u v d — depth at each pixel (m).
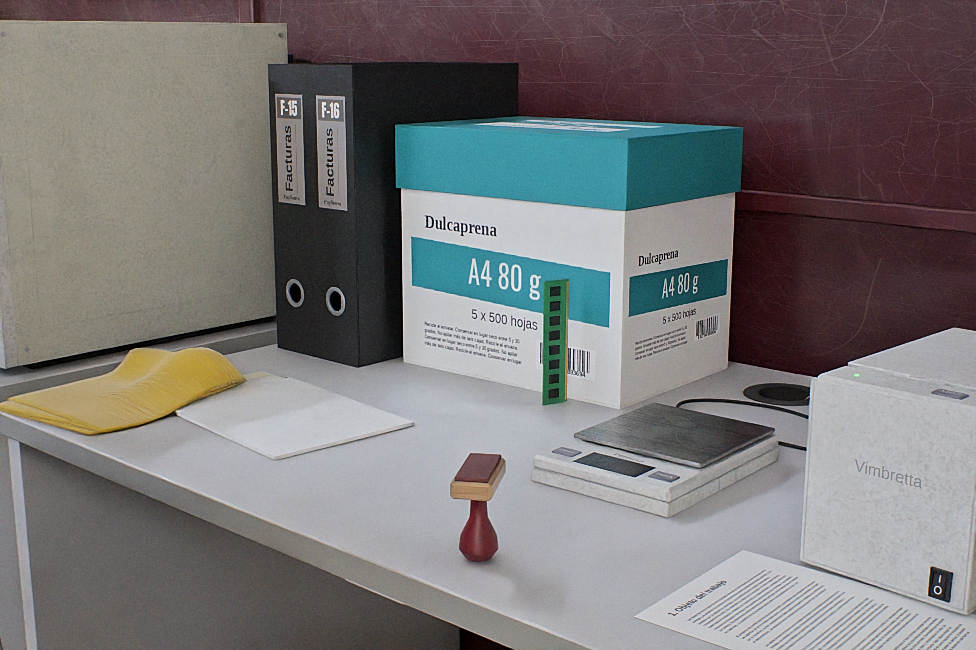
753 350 1.546
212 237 1.610
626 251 1.281
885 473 0.858
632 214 1.280
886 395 0.851
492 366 1.418
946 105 1.336
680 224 1.355
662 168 1.303
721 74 1.514
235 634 1.574
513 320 1.387
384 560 0.929
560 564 0.922
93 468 1.184
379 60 1.903
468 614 0.867
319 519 1.008
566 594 0.872
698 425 1.155
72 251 1.465
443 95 1.520
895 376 0.884
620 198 1.264
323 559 0.967
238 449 1.182
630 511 1.027
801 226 1.475
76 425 1.238
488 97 1.580
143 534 1.449
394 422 1.252
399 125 1.443
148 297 1.552
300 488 1.078
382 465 1.138
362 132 1.431
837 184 1.435
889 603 0.855
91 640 1.416
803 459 1.156
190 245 1.587
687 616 0.836
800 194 1.469
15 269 1.416
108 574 1.421
